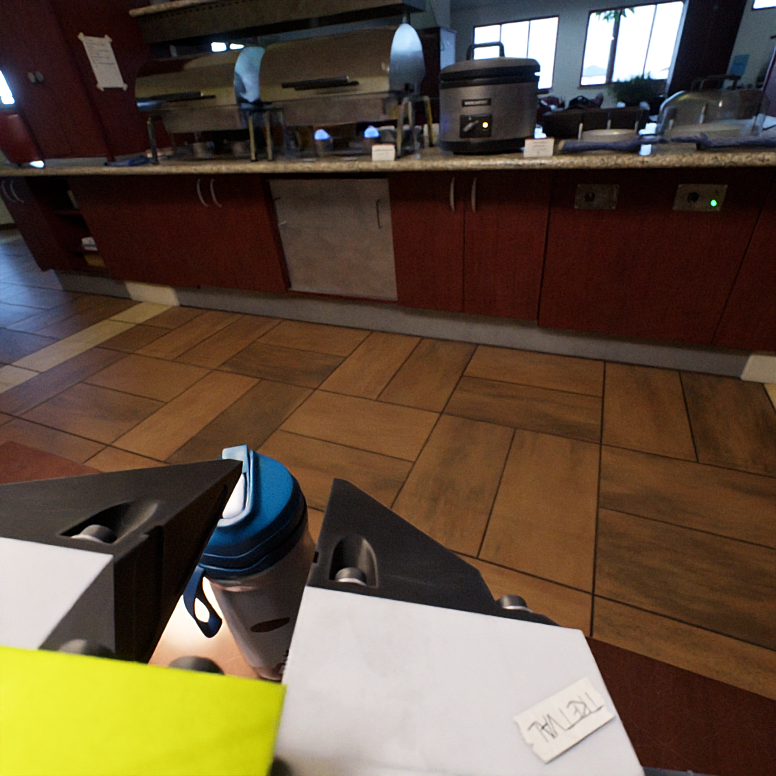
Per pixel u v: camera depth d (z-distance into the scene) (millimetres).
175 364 2295
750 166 1313
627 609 1081
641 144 1422
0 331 2823
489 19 10195
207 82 1929
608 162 1436
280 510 245
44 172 2475
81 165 2451
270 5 2043
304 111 1875
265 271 2464
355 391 1971
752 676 944
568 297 1910
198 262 2626
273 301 2655
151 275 2879
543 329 2086
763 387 1804
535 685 56
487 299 2040
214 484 100
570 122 2017
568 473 1472
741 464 1455
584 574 1165
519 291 1961
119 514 78
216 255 2540
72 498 77
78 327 2795
